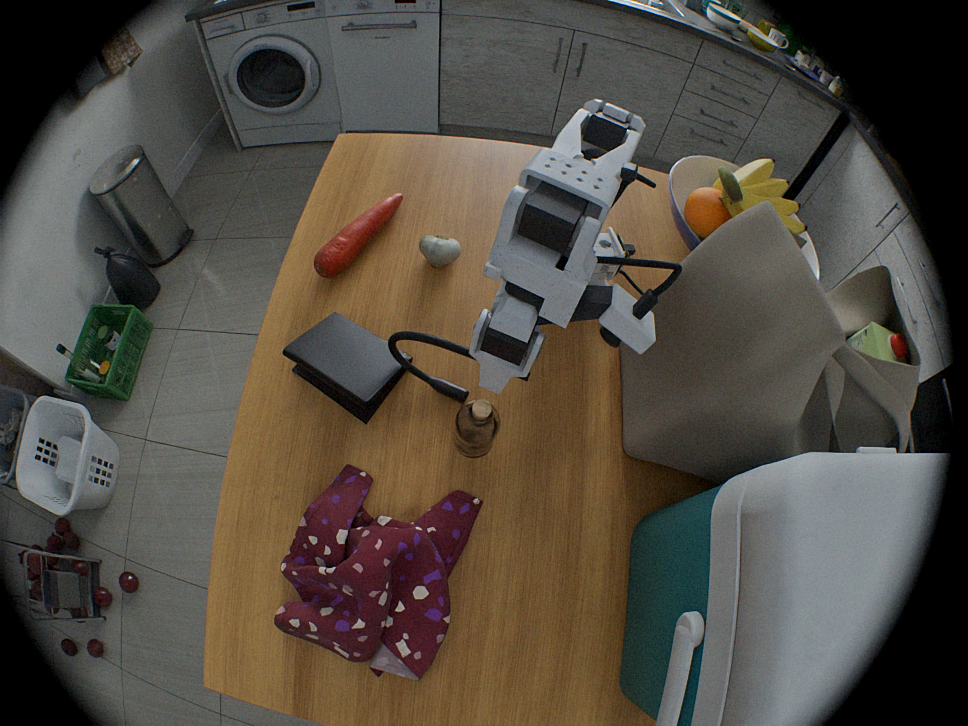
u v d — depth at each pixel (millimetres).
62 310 1166
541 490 430
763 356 264
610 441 450
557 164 228
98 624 1038
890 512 177
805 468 191
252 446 433
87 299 1311
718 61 1130
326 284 507
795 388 255
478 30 1248
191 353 1444
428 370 472
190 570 1168
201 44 1195
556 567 402
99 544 1155
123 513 1210
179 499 1251
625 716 341
